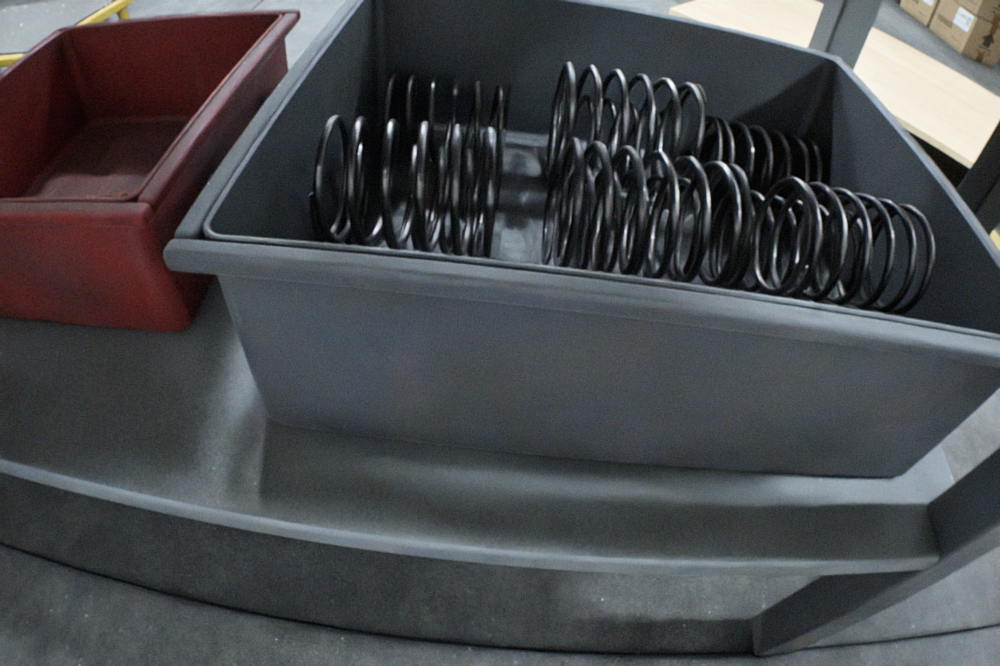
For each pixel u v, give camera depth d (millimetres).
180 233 231
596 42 486
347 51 411
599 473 339
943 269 322
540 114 549
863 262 313
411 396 304
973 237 292
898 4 2948
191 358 372
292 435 341
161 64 517
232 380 363
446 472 334
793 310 225
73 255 324
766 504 330
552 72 514
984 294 282
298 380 303
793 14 1687
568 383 284
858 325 223
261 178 288
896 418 287
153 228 318
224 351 378
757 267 378
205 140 348
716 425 303
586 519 320
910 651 525
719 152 462
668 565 307
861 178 423
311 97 347
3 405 332
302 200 363
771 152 461
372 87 516
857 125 427
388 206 316
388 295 248
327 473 327
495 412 309
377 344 274
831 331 223
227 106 372
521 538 309
